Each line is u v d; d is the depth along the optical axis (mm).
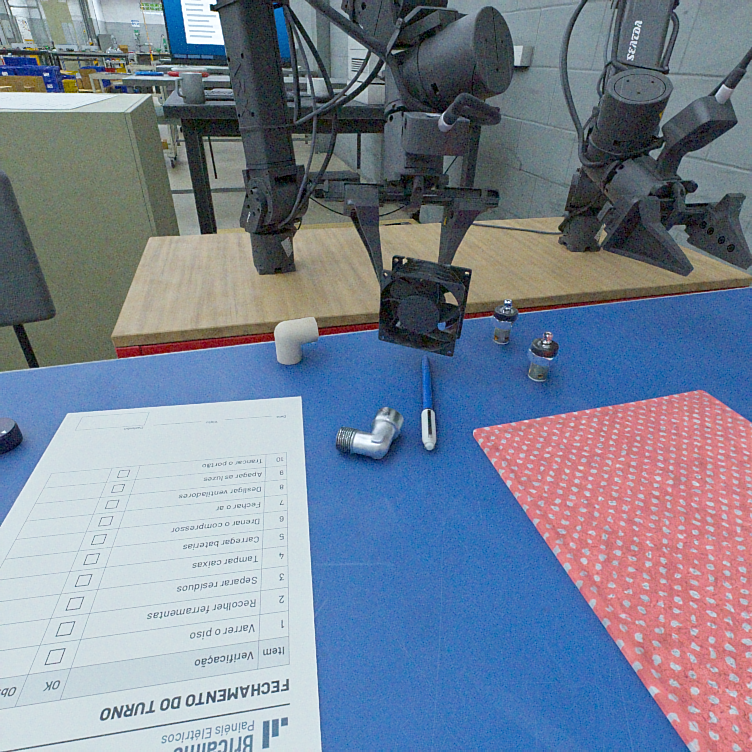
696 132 454
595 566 315
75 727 235
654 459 402
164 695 248
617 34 569
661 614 289
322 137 5798
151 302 613
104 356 1328
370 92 1939
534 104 2061
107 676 255
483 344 564
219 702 246
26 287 902
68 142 1046
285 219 655
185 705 244
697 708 247
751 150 1243
